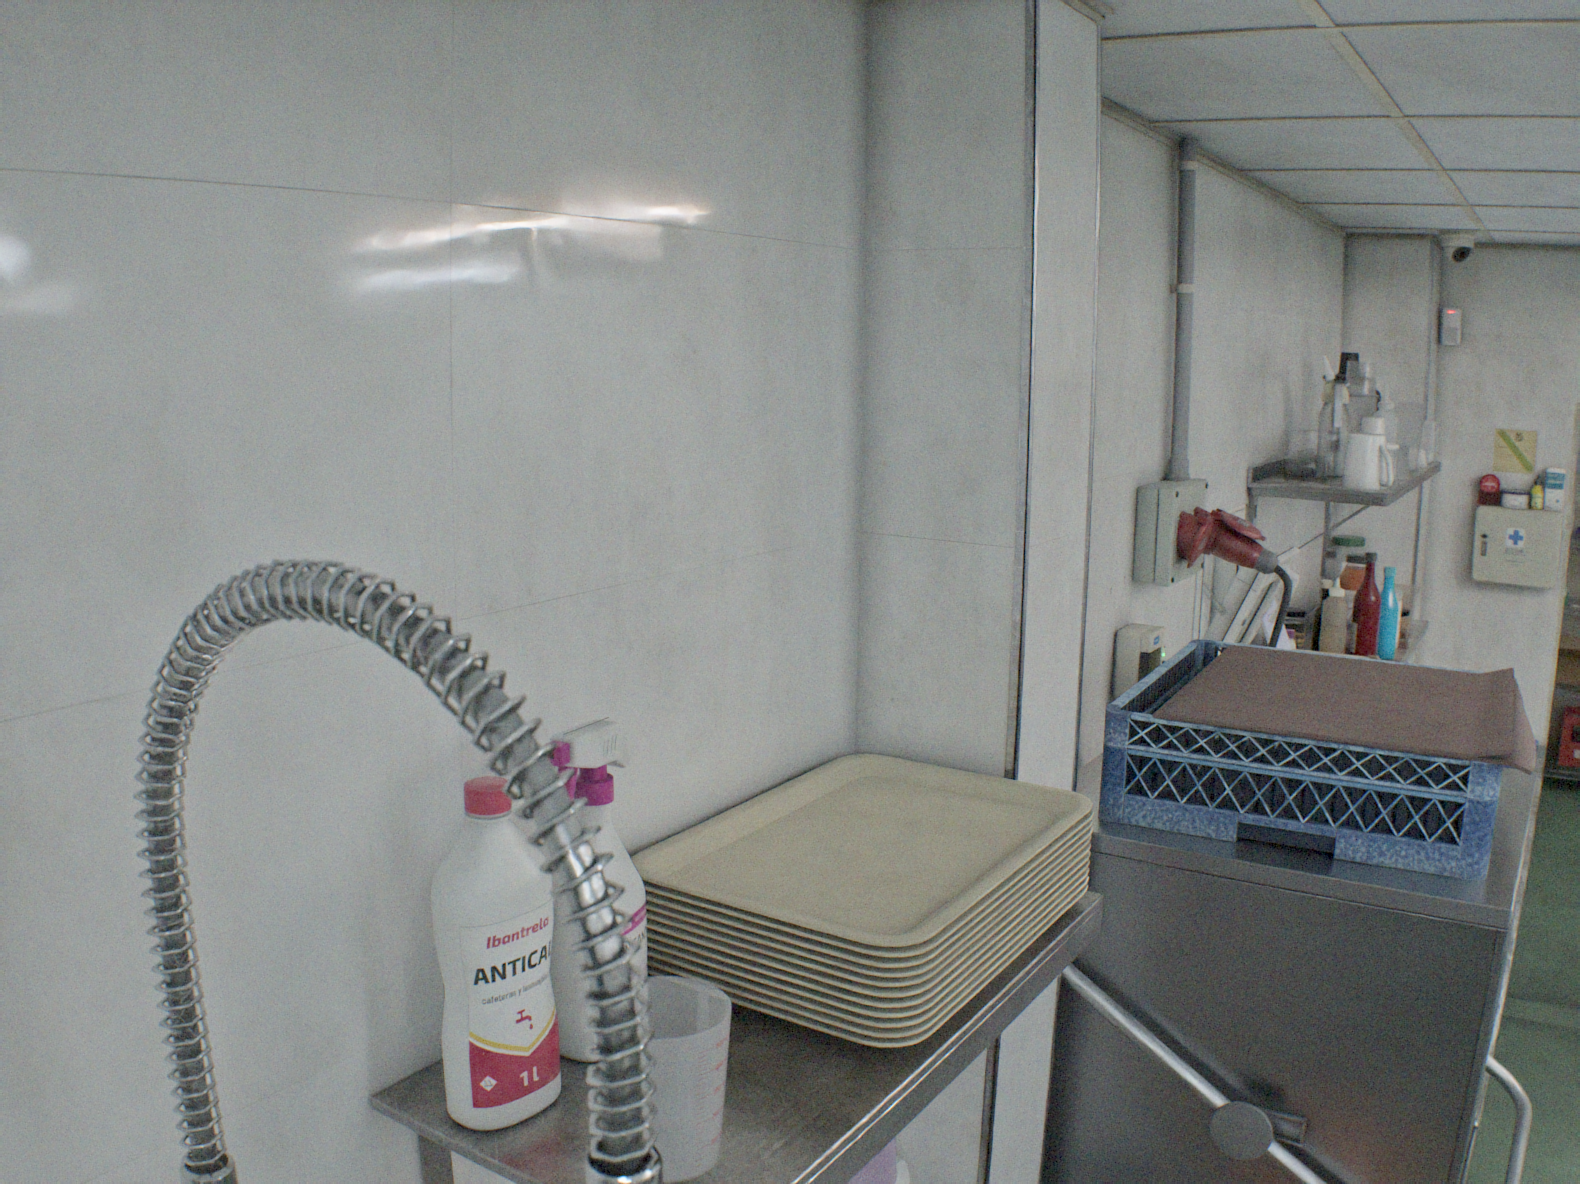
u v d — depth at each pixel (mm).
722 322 1251
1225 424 2799
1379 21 1397
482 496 1015
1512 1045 3883
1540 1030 3960
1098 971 1667
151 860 650
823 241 1384
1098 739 2277
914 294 1430
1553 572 3775
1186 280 2367
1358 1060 1484
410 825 982
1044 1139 1682
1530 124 1905
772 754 1398
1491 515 3865
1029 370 1366
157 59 738
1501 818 1654
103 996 767
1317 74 1709
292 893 891
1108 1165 1689
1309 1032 1516
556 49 1026
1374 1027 1470
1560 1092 3576
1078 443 1504
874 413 1476
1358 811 1526
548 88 1024
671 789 1255
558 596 1098
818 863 1217
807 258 1362
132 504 764
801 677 1432
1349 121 2039
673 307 1187
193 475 799
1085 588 1563
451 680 496
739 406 1287
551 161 1037
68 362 718
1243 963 1556
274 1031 884
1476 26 1354
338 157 864
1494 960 1383
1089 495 1545
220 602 588
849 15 1384
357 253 888
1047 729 1509
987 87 1349
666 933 1151
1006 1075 1532
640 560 1184
